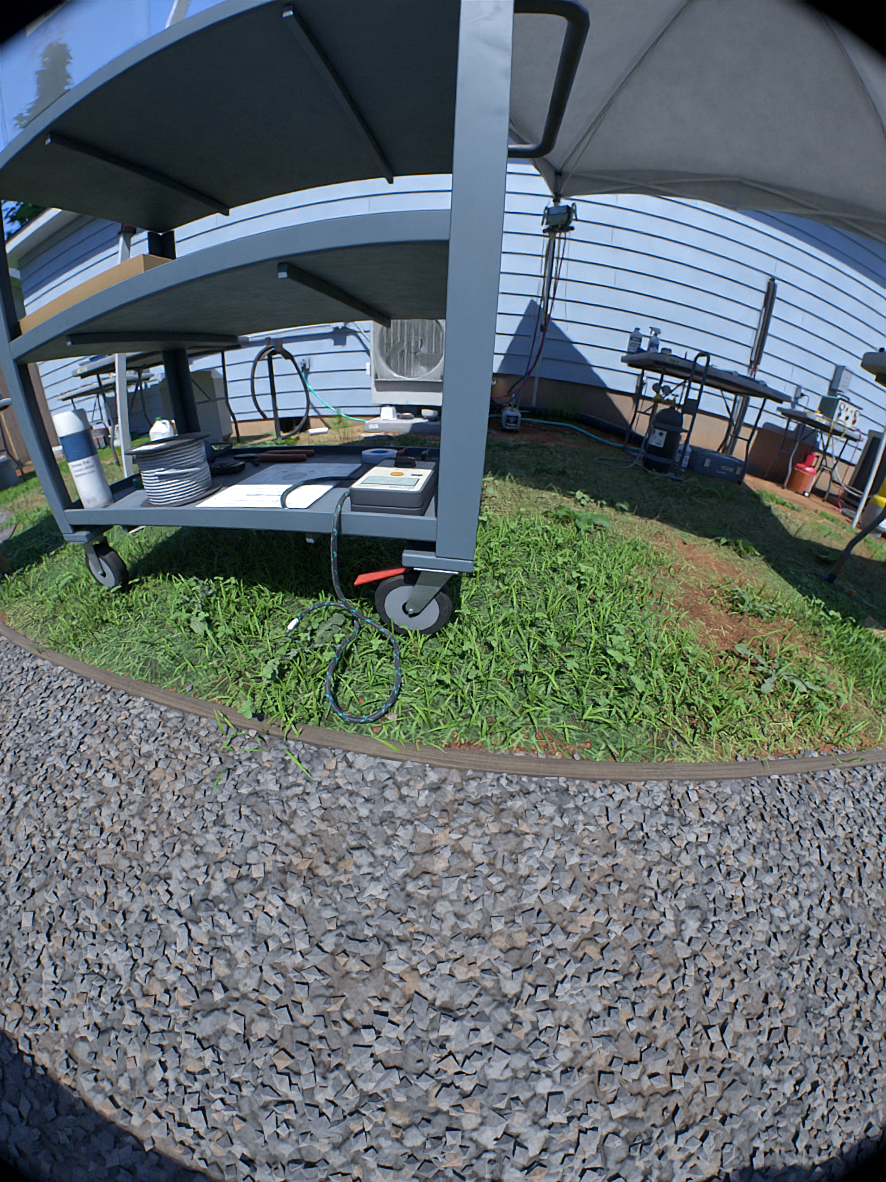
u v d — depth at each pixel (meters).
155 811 0.297
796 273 1.543
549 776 0.368
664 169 1.078
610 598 0.685
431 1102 0.123
